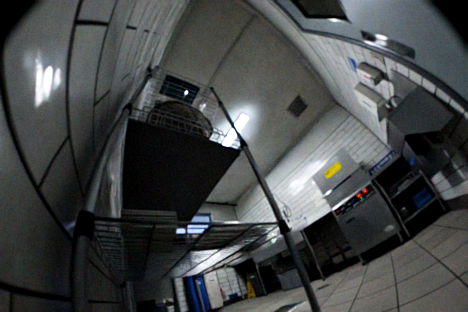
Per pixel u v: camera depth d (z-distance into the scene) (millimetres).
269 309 1494
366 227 1402
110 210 571
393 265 777
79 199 208
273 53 1500
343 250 1939
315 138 2745
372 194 1358
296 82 1941
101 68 148
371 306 499
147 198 704
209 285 2641
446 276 213
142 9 146
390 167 1326
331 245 2335
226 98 1983
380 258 1186
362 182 1492
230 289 3146
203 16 953
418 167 519
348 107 1951
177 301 1388
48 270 91
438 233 545
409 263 594
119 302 664
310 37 919
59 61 53
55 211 121
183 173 646
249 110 2255
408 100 438
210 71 1579
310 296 330
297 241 2216
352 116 2076
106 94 226
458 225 348
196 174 677
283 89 2027
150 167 557
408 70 347
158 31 407
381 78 626
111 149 255
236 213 4689
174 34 1041
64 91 85
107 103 253
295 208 3053
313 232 2661
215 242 443
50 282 90
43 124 70
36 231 78
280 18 887
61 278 119
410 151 538
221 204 4406
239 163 3288
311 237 2358
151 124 416
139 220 224
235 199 4537
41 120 65
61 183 134
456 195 456
